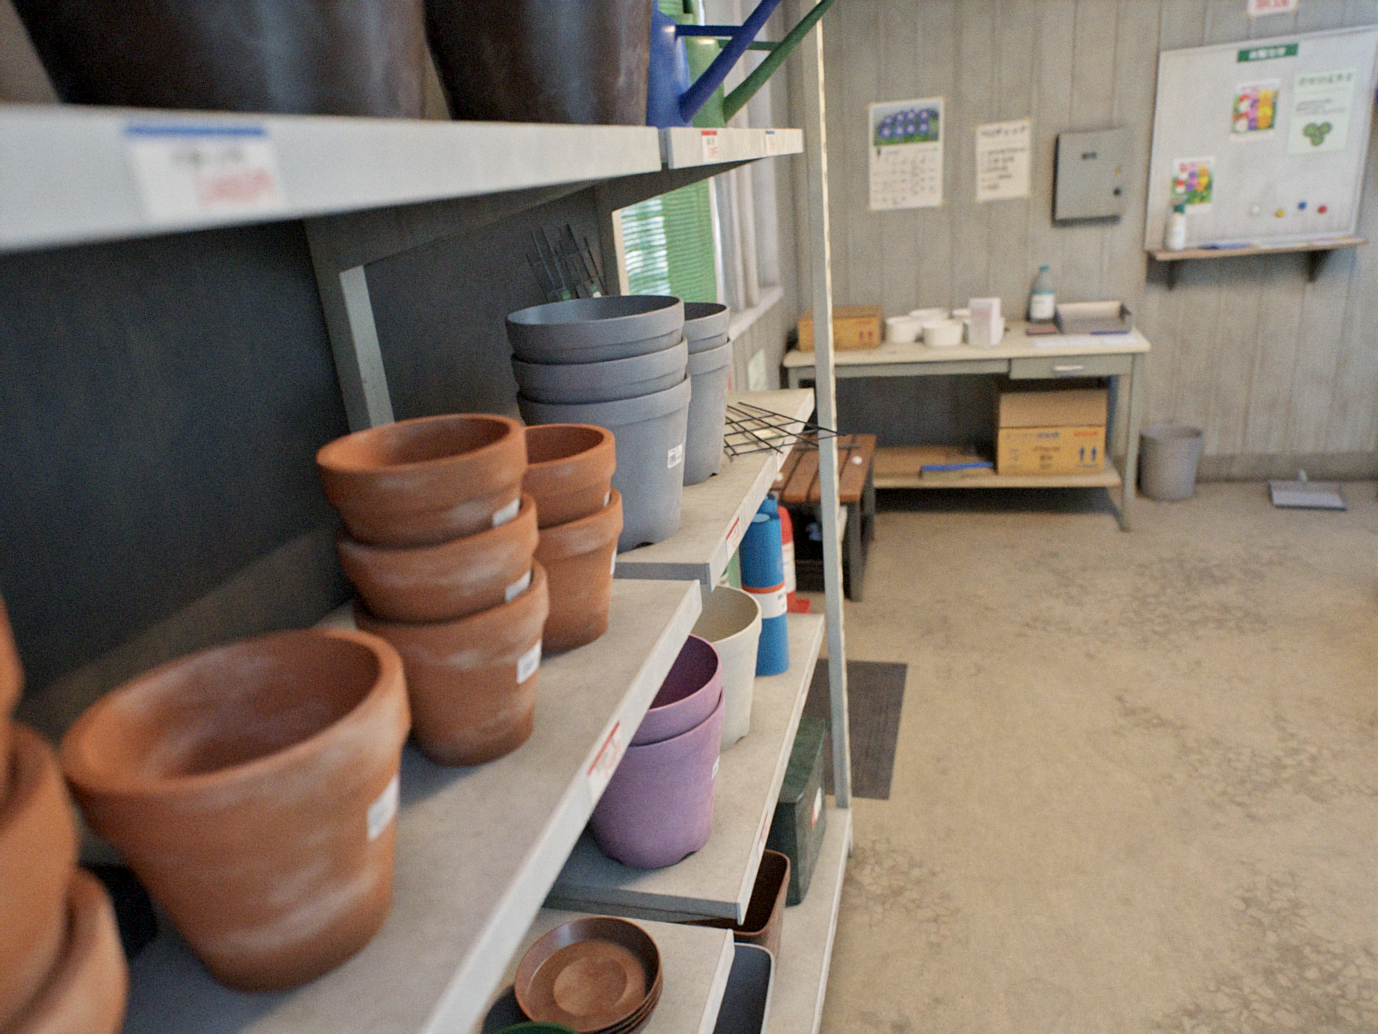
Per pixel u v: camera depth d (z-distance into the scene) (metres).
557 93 1.029
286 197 0.418
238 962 0.562
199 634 0.904
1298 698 2.707
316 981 0.580
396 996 0.564
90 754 0.546
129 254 0.829
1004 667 2.993
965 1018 1.828
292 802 0.512
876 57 4.075
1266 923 1.982
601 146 0.777
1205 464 4.305
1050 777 2.472
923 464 4.228
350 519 0.701
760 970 1.588
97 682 0.801
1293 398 4.130
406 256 1.232
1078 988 1.870
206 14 0.550
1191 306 4.107
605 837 1.363
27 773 0.380
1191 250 3.898
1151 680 2.854
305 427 1.045
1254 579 3.402
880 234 4.313
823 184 1.751
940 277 4.313
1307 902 2.025
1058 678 2.907
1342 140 3.765
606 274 1.910
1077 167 3.949
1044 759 2.543
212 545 0.919
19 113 0.303
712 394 1.353
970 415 4.492
